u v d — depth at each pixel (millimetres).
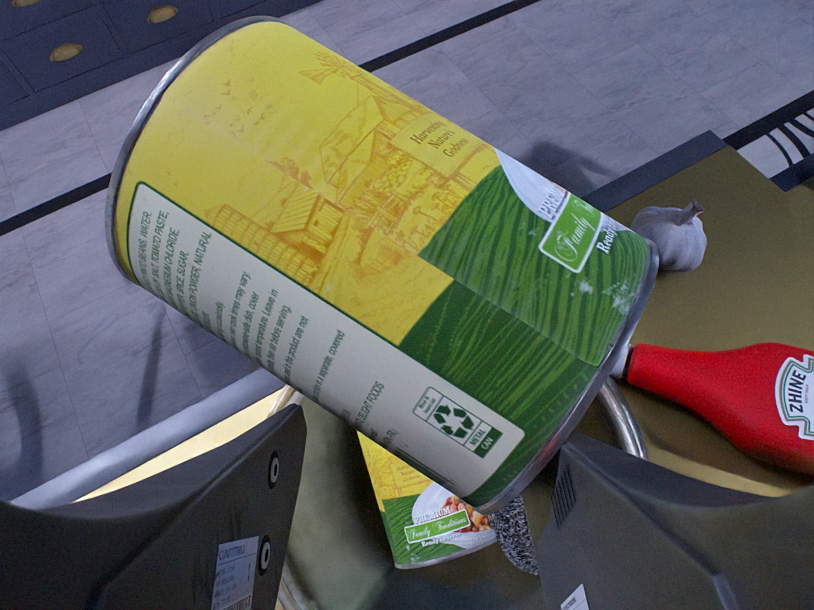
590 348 102
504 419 105
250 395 437
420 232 105
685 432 408
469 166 114
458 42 2237
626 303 105
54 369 1634
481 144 124
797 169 655
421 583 357
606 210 505
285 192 107
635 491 75
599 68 2132
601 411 351
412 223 105
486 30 2265
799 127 1951
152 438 424
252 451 101
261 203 107
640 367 403
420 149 112
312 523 350
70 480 411
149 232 115
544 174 1897
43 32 1920
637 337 445
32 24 1888
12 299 1756
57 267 1806
